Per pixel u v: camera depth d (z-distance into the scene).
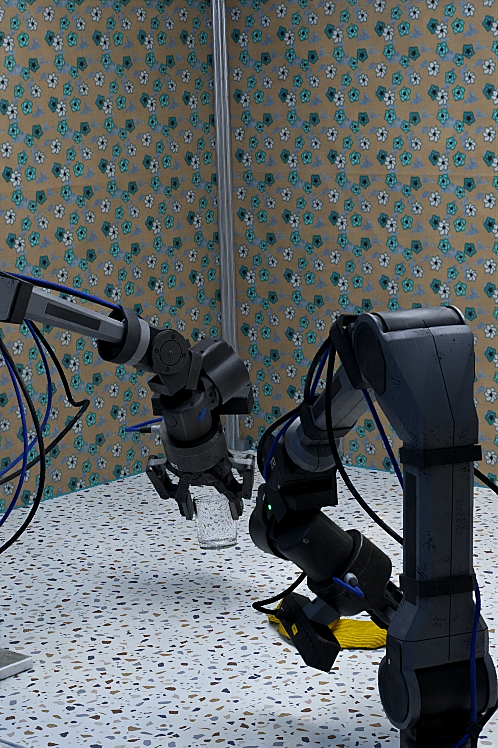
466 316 2.554
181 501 2.104
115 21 2.608
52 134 2.531
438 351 1.347
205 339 2.005
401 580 1.380
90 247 2.612
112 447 2.691
